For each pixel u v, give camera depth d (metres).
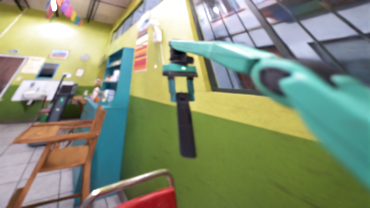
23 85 3.595
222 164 0.650
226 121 0.701
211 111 0.788
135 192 1.084
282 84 0.148
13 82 3.551
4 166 1.620
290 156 0.483
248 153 0.583
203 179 0.697
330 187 0.400
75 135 1.011
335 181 0.397
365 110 0.103
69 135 0.999
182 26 1.344
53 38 4.635
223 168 0.640
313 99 0.123
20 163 1.686
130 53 2.231
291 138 0.496
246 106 0.650
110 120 1.580
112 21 5.824
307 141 0.464
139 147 1.246
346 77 0.134
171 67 0.403
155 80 1.417
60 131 2.289
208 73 0.956
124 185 0.476
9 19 4.395
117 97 1.757
